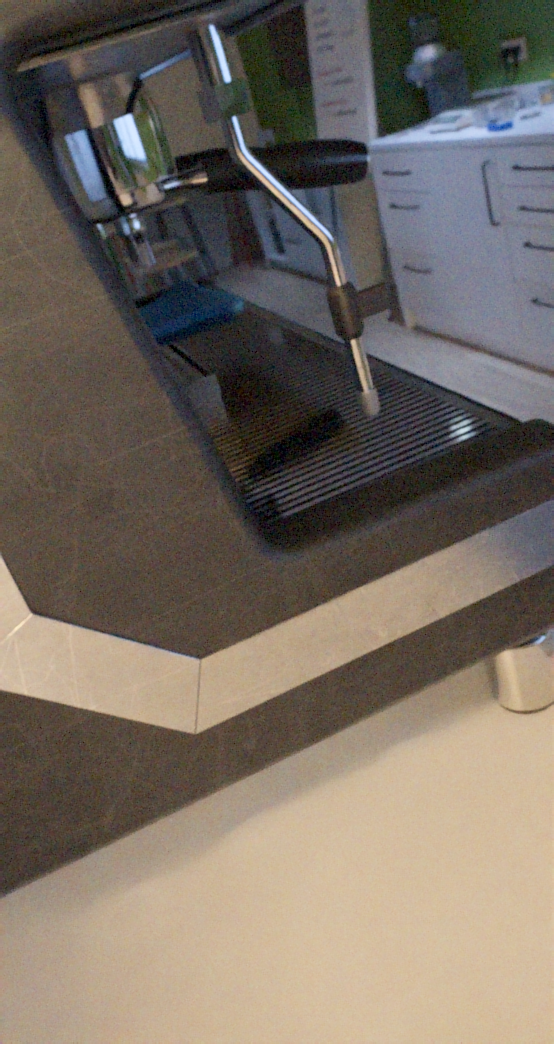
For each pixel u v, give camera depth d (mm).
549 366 3298
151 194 591
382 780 545
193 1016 441
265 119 6559
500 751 538
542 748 531
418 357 3848
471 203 3246
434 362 3736
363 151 645
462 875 469
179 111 6509
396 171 3692
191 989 455
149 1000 456
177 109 6500
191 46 408
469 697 588
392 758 559
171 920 497
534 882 453
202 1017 439
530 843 475
